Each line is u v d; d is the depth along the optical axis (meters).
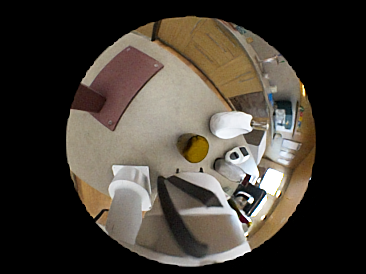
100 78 0.087
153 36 0.468
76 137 0.083
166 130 0.236
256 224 1.863
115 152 0.172
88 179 0.115
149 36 0.440
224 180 0.459
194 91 0.248
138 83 0.156
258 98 0.869
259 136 1.003
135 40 0.090
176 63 0.193
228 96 1.287
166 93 0.210
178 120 0.247
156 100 0.202
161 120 0.223
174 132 0.249
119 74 0.118
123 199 0.102
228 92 1.195
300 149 1.030
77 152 0.088
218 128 0.234
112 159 0.169
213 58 0.715
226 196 0.285
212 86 1.302
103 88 0.105
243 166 0.564
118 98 0.140
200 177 0.073
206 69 0.970
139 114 0.189
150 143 0.221
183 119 0.254
